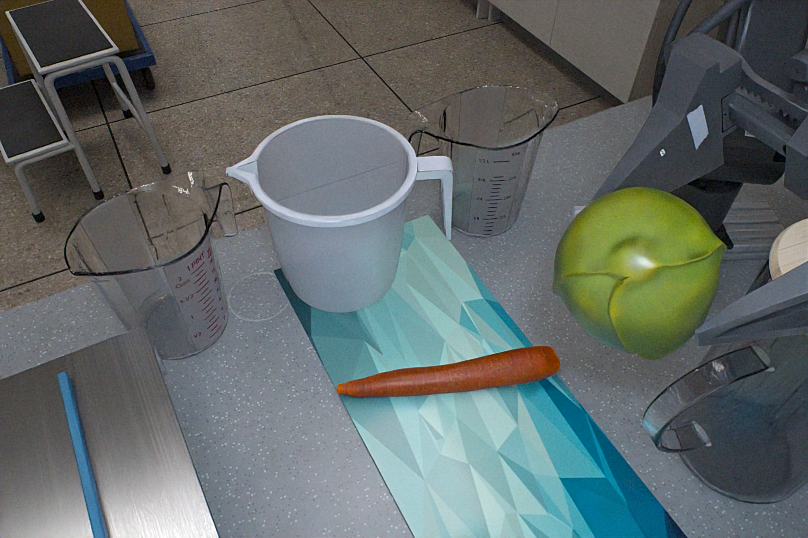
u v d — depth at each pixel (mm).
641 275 196
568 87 2427
